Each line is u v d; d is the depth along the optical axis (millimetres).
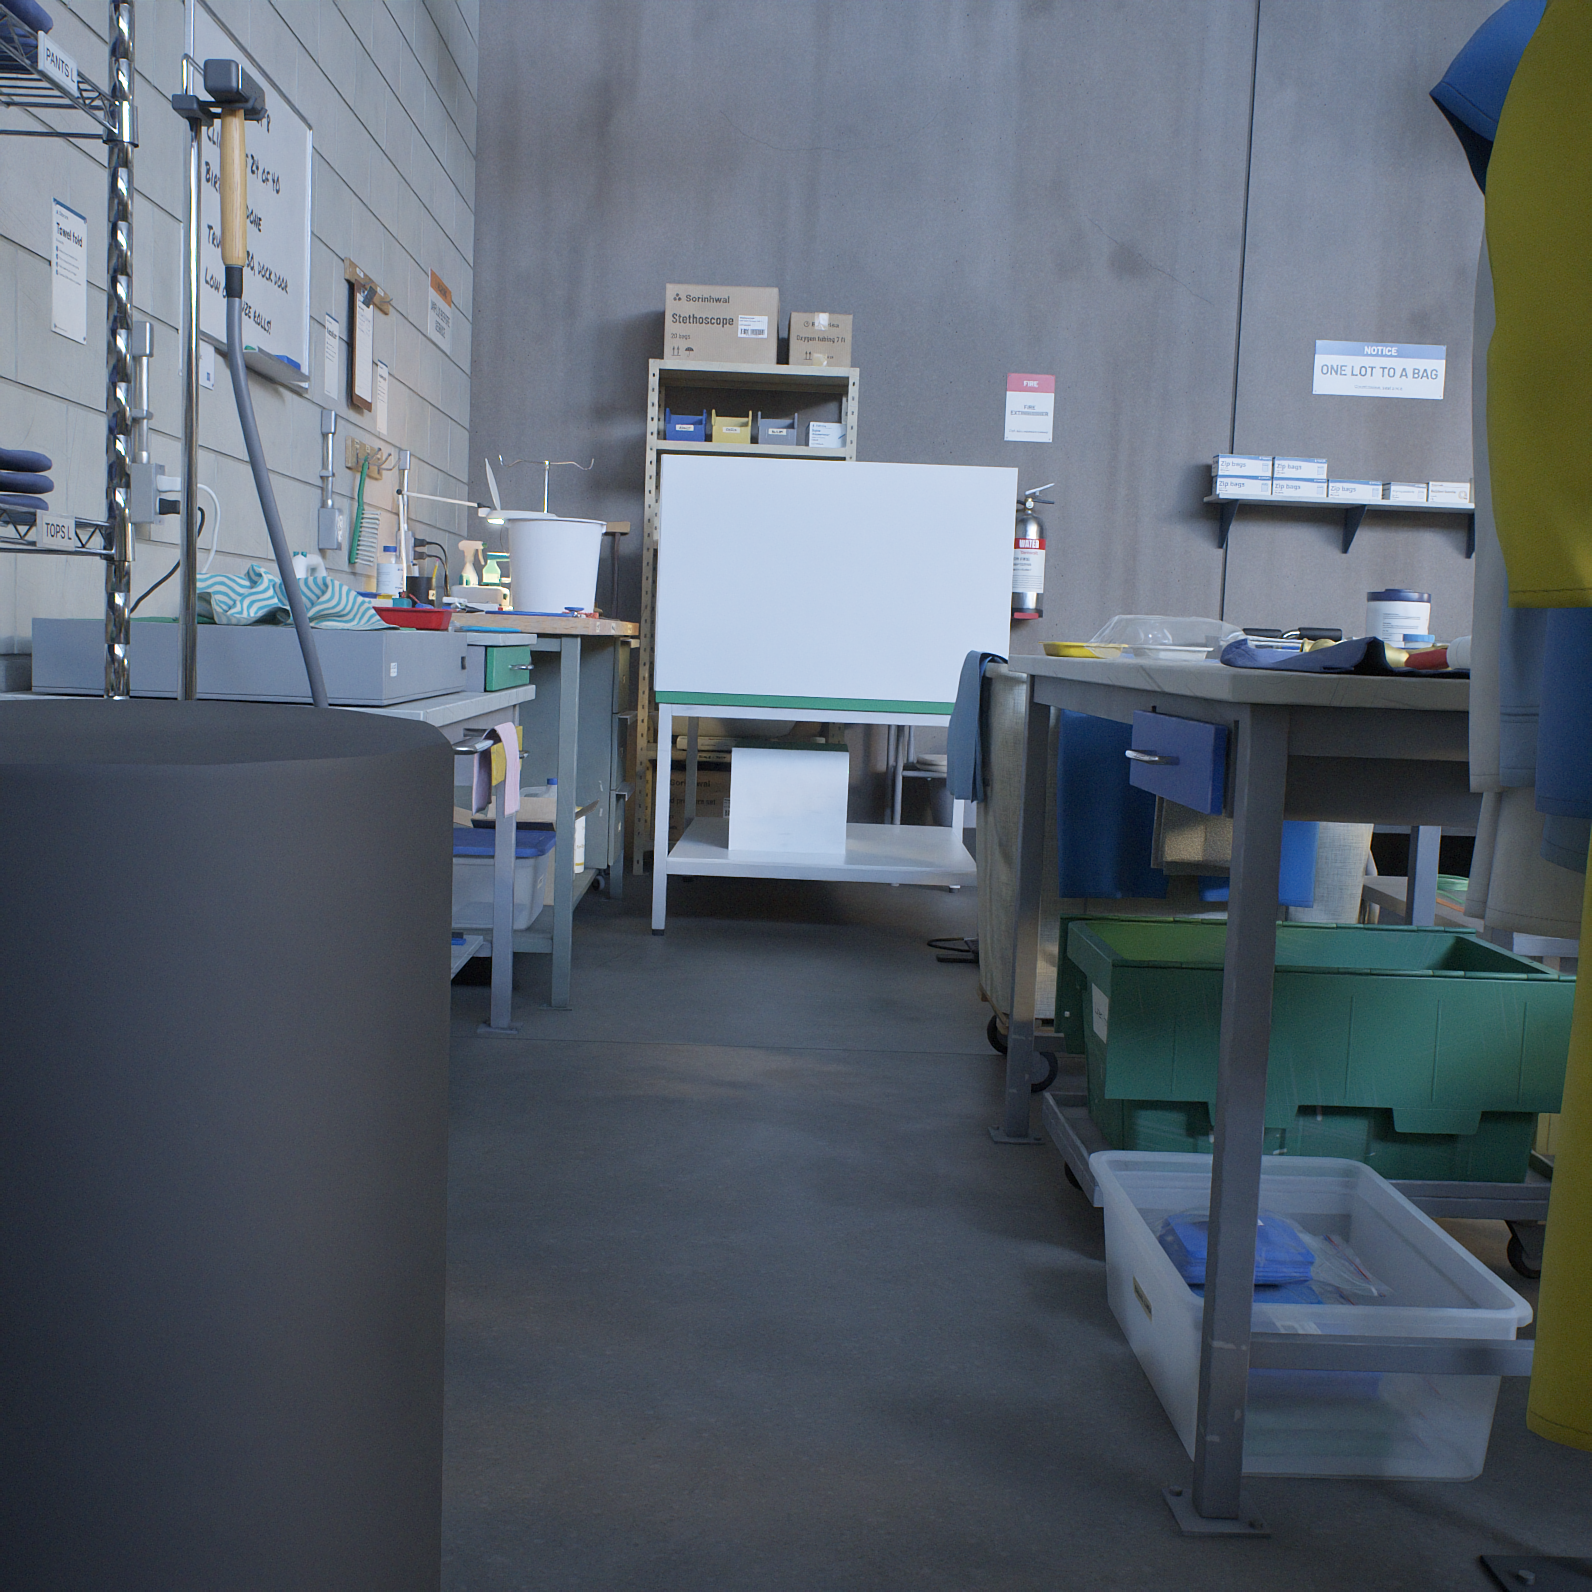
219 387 3675
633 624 5600
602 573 6928
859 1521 1810
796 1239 2651
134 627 2588
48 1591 74
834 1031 4065
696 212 6818
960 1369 2199
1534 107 1118
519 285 6826
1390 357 6923
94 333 2976
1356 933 2933
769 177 6813
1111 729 3402
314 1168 77
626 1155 3041
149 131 3204
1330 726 1773
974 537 5122
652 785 6595
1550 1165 2657
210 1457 75
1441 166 6869
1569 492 1111
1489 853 1576
